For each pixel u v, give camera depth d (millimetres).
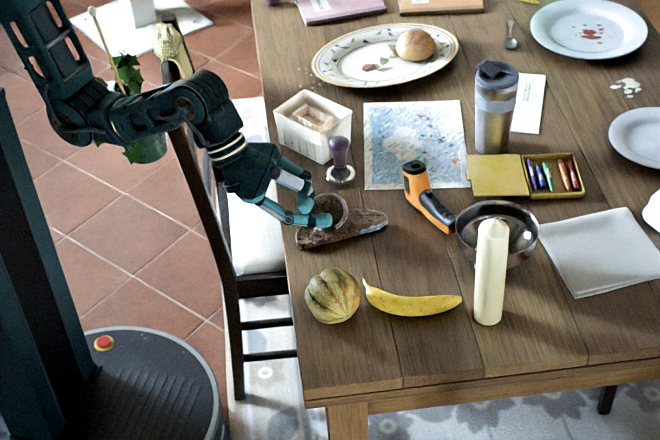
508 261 1688
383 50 2310
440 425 2449
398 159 2025
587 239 1819
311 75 2265
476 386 1652
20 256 1911
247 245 2285
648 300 1707
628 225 1833
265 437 2453
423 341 1669
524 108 2125
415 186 1874
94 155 3340
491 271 1589
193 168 1997
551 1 2441
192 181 2020
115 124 1496
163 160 3299
